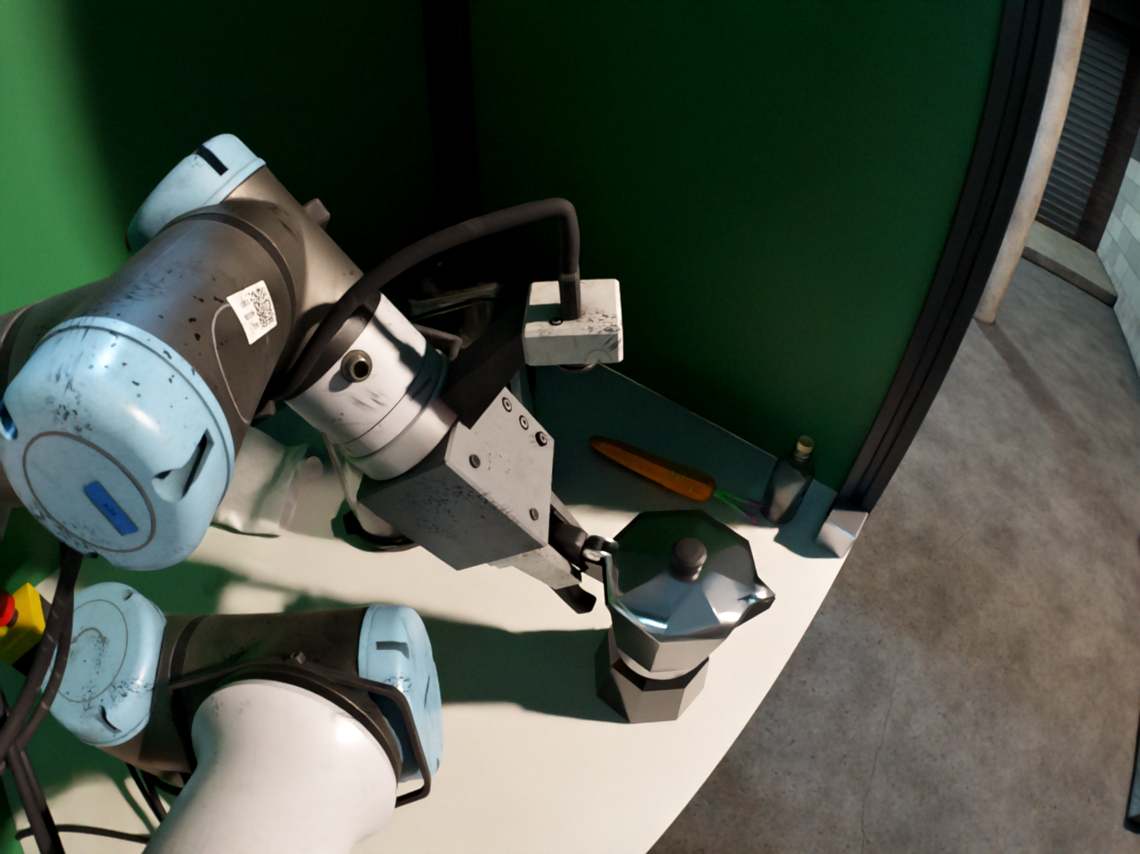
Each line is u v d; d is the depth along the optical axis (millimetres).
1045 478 1583
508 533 255
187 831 96
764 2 328
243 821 108
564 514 332
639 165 503
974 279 311
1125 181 2848
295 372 178
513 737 371
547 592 468
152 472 87
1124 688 931
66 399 73
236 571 465
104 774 286
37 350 78
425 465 223
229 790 118
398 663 208
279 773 136
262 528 488
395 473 228
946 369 361
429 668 259
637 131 481
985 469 1628
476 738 369
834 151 369
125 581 438
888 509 1516
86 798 263
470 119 606
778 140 396
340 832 136
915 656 1154
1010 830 753
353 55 479
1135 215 2570
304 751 151
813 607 450
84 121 295
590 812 328
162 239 123
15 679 321
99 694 163
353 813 151
